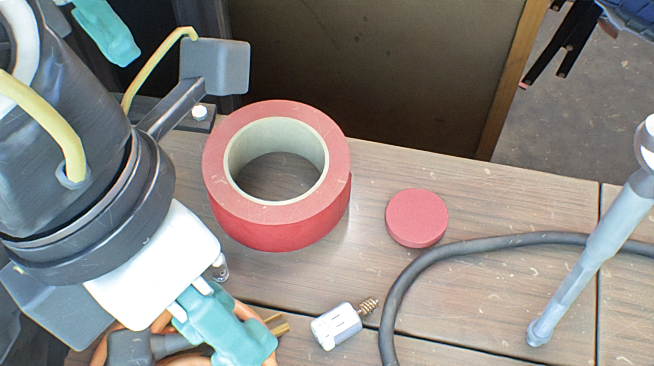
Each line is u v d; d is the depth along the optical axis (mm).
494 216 635
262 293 597
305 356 571
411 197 631
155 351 526
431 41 1189
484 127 1313
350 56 1283
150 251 294
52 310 299
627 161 1707
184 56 340
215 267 574
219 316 325
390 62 1262
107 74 1159
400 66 1262
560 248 621
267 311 589
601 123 1760
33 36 245
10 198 255
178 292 307
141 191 289
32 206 261
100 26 442
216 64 334
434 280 604
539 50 1869
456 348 577
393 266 610
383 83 1314
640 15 1082
